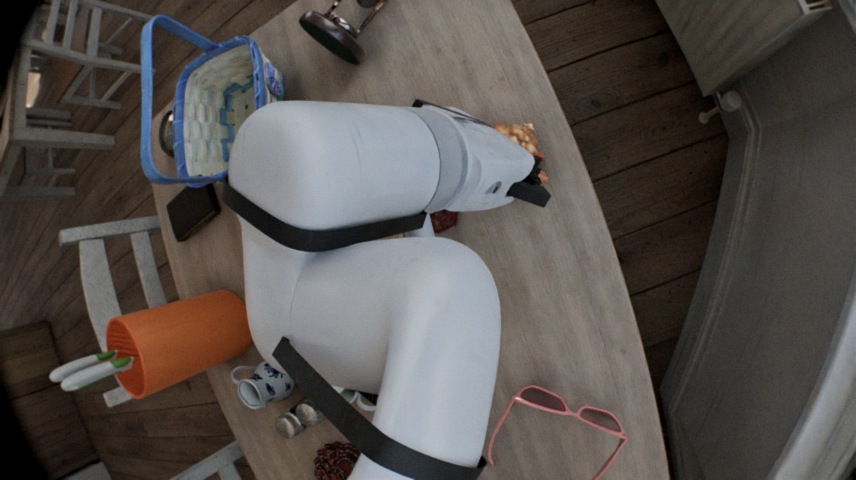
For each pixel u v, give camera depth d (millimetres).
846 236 428
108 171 1806
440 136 253
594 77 1125
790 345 533
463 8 472
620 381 456
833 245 464
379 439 125
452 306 157
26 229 2422
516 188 340
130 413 1962
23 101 1146
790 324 553
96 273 626
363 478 121
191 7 1549
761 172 810
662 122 1081
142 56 338
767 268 700
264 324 195
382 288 159
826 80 483
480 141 307
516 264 481
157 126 640
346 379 176
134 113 1702
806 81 552
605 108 1126
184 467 1830
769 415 522
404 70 499
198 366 485
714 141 1039
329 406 143
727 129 1011
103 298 626
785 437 446
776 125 743
